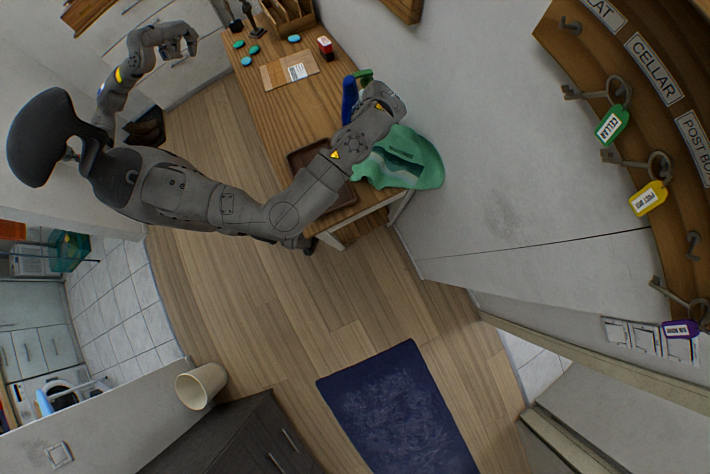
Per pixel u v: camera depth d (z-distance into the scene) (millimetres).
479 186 417
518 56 194
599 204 186
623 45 80
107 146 343
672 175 82
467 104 329
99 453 447
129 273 1464
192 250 1452
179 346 1366
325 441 1234
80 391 1156
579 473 530
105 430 543
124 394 752
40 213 646
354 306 1348
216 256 1435
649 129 94
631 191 141
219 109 1593
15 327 806
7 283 849
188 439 838
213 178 1511
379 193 586
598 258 210
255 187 1480
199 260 1439
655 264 130
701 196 67
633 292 164
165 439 799
